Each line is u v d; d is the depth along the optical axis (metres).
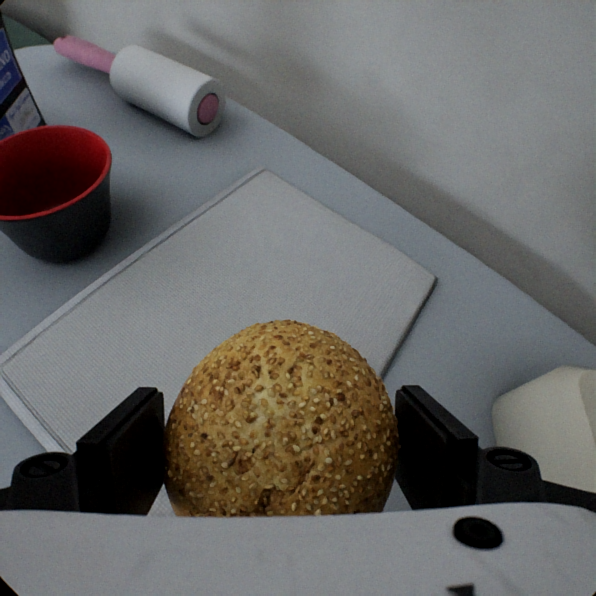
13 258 0.220
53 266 0.222
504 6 0.227
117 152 0.293
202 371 0.101
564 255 0.307
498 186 0.312
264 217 0.273
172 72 0.287
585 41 0.207
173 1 0.419
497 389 0.230
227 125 0.340
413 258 0.283
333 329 0.229
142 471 0.090
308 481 0.086
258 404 0.090
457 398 0.221
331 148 0.408
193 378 0.103
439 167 0.339
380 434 0.096
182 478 0.090
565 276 0.317
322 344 0.103
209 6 0.391
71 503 0.055
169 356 0.200
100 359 0.191
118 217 0.254
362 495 0.090
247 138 0.333
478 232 0.352
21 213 0.222
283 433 0.087
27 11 0.687
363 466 0.090
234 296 0.229
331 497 0.086
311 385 0.092
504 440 0.202
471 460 0.077
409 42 0.286
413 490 0.096
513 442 0.194
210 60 0.444
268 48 0.379
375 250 0.273
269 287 0.238
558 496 0.065
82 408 0.175
